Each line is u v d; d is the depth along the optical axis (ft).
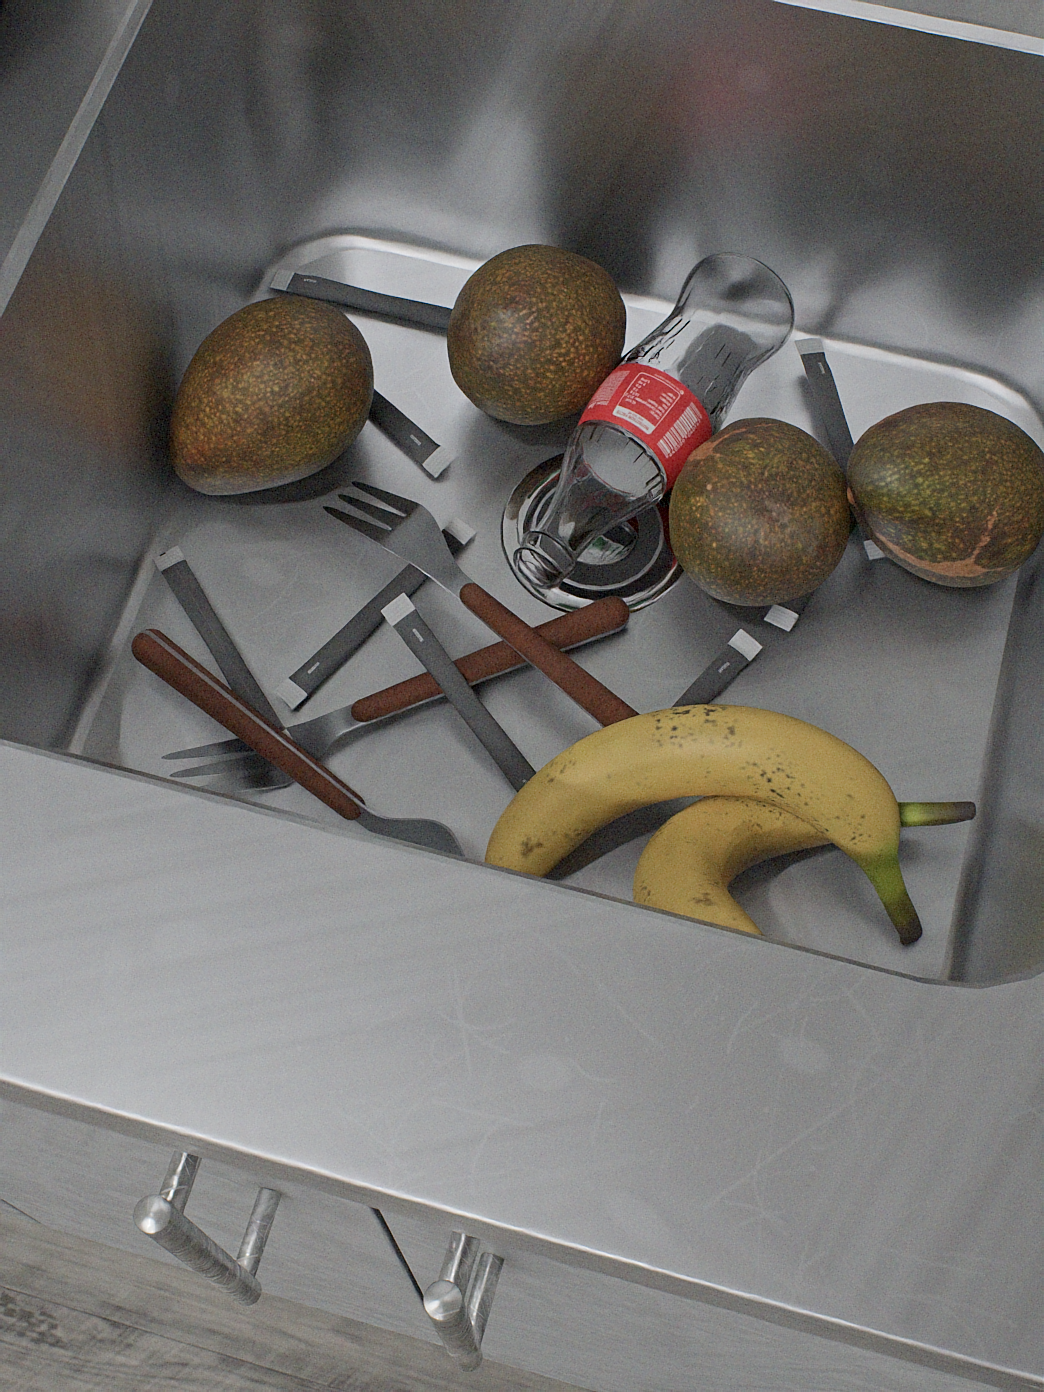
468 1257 1.891
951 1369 1.657
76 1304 4.446
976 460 2.356
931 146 2.370
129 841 1.791
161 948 1.747
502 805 2.446
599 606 2.509
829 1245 1.628
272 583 2.587
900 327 2.678
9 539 2.201
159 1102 1.687
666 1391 3.533
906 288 2.605
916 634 2.541
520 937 1.747
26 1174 3.199
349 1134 1.673
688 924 1.750
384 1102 1.685
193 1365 4.386
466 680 2.472
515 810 2.322
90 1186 3.073
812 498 2.348
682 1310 2.380
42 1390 4.367
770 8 2.253
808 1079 1.688
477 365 2.496
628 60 2.386
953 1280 1.614
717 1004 1.718
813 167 2.457
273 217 2.736
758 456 2.361
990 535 2.389
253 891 1.769
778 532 2.335
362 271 2.803
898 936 2.366
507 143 2.577
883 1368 2.348
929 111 2.322
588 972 1.732
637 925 1.750
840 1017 1.711
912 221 2.492
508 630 2.448
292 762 2.401
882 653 2.530
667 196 2.579
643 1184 1.651
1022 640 2.517
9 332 2.091
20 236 2.091
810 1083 1.686
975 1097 1.679
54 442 2.259
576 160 2.568
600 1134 1.670
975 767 2.460
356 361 2.493
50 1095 1.693
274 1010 1.721
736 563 2.356
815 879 2.399
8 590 2.227
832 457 2.424
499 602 2.471
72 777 1.819
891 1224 1.634
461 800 2.450
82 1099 1.689
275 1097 1.688
